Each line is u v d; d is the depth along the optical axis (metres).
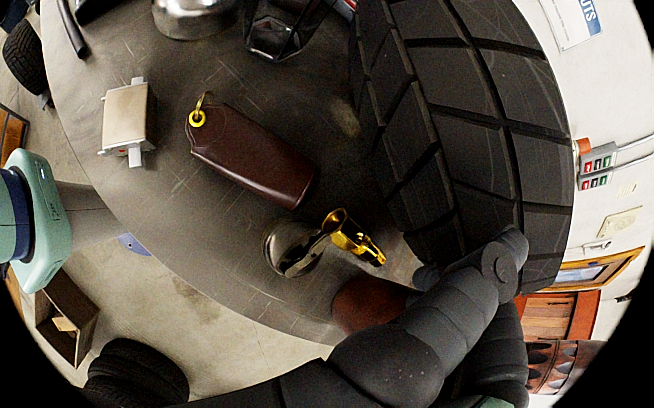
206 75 0.162
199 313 0.642
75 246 0.137
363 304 0.137
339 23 0.274
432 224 0.085
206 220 0.137
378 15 0.085
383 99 0.088
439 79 0.061
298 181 0.152
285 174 0.149
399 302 0.120
